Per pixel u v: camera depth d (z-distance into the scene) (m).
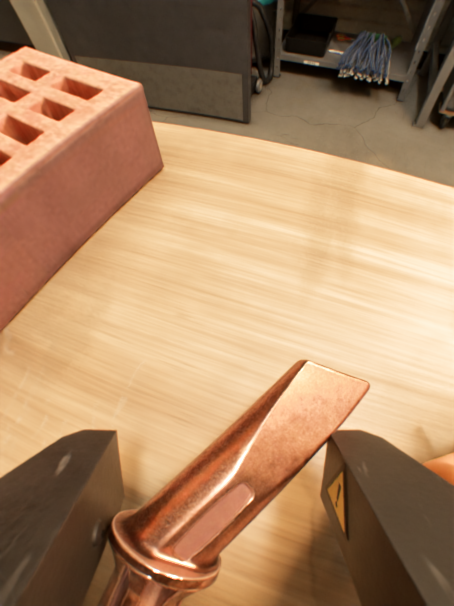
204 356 0.172
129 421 0.158
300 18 1.839
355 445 0.086
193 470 0.083
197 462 0.086
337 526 0.082
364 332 0.175
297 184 0.225
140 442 0.154
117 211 0.220
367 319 0.178
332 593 0.123
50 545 0.052
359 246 0.200
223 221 0.212
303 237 0.204
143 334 0.179
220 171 0.233
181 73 1.507
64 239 0.190
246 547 0.132
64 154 0.161
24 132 0.177
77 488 0.067
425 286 0.186
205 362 0.171
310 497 0.140
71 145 0.161
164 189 0.227
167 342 0.176
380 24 1.782
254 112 1.706
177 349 0.175
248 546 0.132
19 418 0.160
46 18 1.486
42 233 0.174
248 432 0.086
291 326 0.178
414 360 0.167
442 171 1.472
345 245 0.200
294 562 0.129
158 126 0.262
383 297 0.184
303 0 1.808
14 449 0.153
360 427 0.153
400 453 0.082
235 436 0.086
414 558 0.051
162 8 1.265
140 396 0.164
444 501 0.064
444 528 0.057
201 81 1.514
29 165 0.149
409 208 0.213
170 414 0.159
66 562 0.057
